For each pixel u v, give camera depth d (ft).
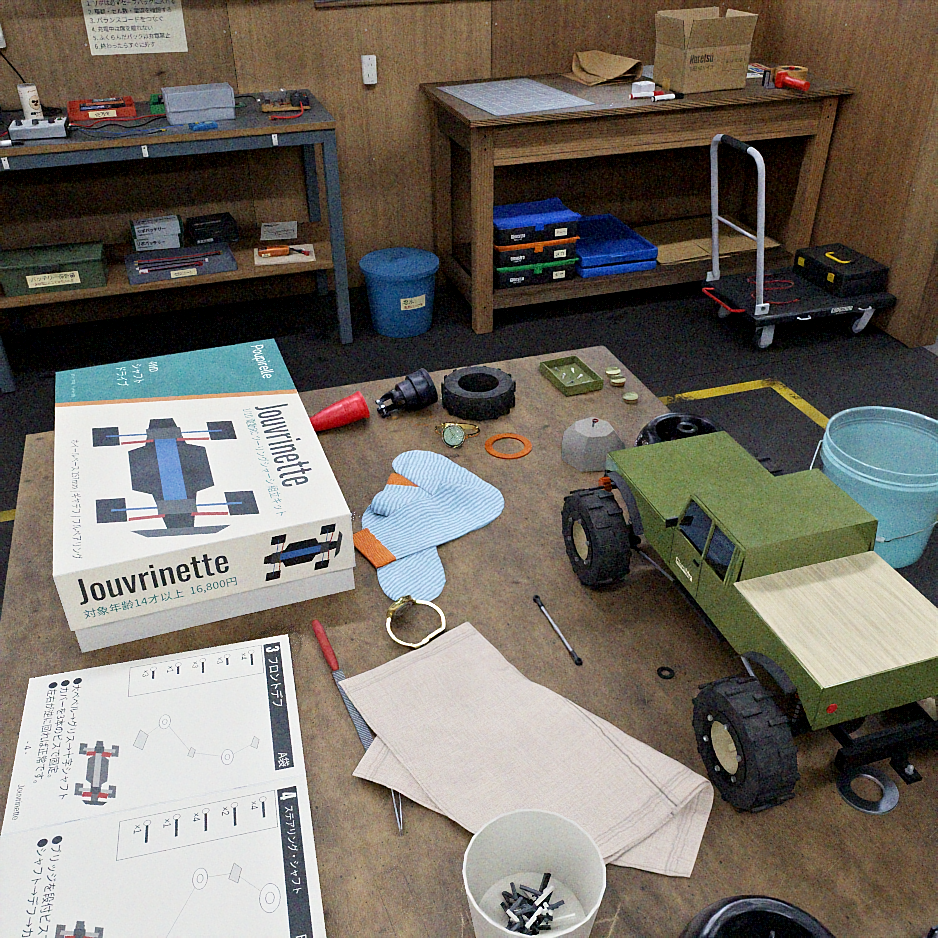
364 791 2.672
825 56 10.909
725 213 12.922
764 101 10.272
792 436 8.905
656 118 10.147
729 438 3.409
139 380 4.042
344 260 10.121
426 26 10.641
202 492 3.324
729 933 2.114
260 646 3.137
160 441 3.618
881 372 9.976
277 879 2.422
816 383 9.785
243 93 10.427
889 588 2.628
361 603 3.344
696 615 3.274
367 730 2.846
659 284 11.301
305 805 2.620
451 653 3.108
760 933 2.139
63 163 8.769
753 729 2.424
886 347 10.475
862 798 2.636
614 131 10.078
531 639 3.182
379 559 3.512
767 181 12.385
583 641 3.172
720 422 9.137
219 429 3.689
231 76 10.297
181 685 2.997
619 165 12.289
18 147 8.572
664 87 10.526
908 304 10.352
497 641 3.176
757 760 2.407
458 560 3.543
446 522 3.716
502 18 10.850
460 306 11.545
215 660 3.086
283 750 2.785
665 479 3.190
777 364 10.156
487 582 3.434
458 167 11.635
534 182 12.050
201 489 3.340
